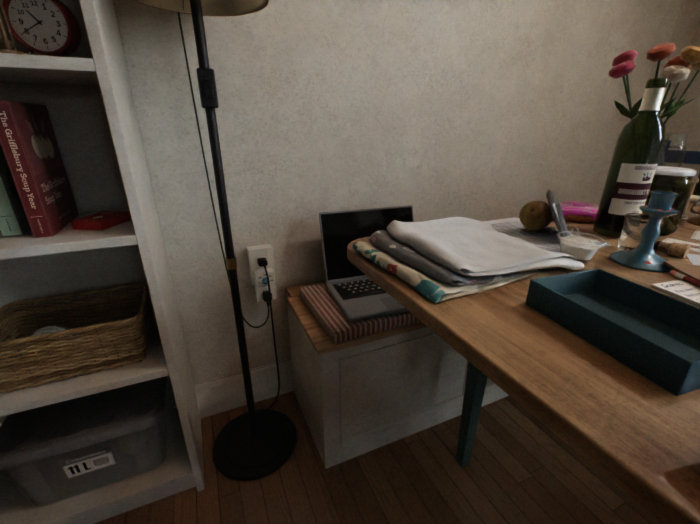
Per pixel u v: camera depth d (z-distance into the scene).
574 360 0.351
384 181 1.213
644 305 0.427
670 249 0.621
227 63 0.905
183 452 1.011
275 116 0.997
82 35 0.765
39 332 0.809
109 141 0.849
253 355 1.237
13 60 0.545
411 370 1.056
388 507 0.946
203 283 1.076
